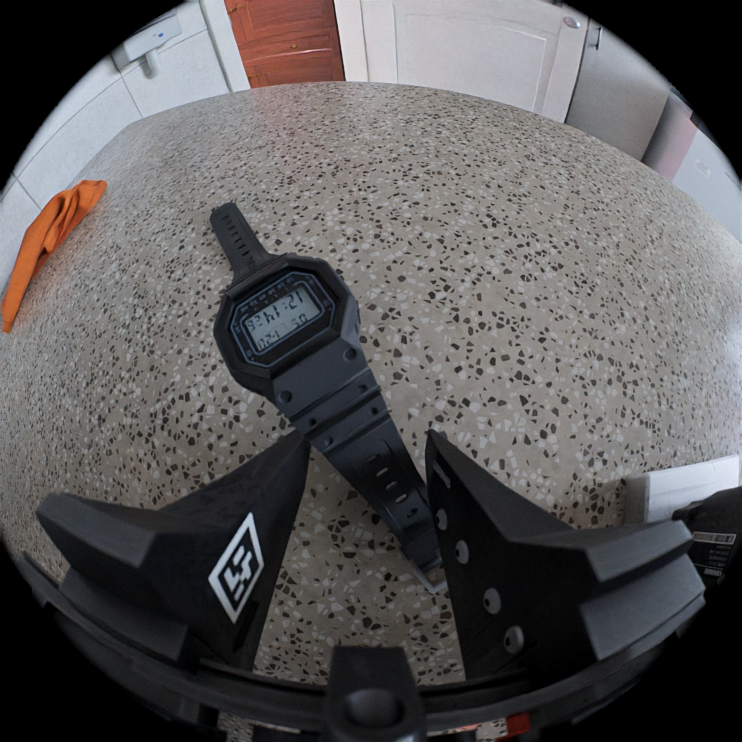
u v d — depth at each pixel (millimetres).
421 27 728
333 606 94
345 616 93
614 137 948
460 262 139
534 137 179
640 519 82
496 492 68
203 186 179
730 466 76
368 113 196
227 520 52
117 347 139
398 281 137
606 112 849
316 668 84
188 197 176
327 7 736
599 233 143
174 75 335
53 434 124
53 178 235
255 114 216
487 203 152
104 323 146
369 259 142
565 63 637
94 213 198
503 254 139
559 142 178
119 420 124
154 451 118
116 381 132
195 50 328
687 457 97
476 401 117
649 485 84
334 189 162
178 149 211
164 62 289
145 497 111
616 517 95
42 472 115
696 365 112
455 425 115
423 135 179
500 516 59
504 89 904
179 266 153
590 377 116
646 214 150
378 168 167
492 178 160
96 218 193
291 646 88
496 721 64
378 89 215
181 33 239
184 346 135
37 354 147
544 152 171
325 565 100
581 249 139
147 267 156
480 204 152
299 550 103
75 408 128
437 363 123
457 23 661
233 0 632
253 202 165
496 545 55
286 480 80
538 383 118
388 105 200
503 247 141
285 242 150
